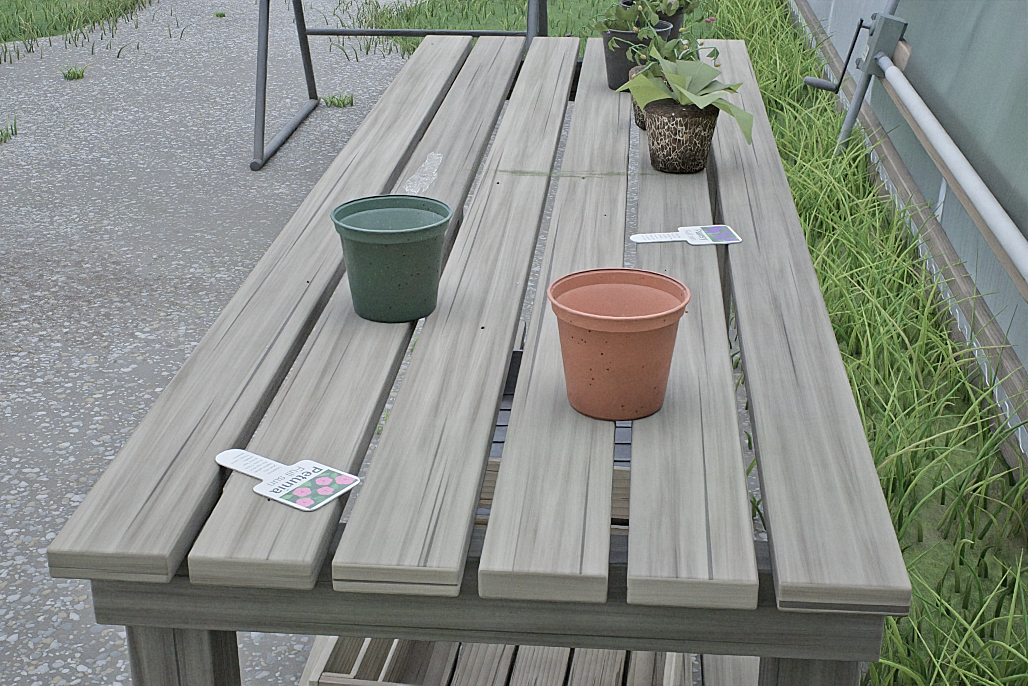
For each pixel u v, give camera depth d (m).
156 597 0.979
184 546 0.941
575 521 0.944
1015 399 2.694
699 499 0.970
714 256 1.421
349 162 1.737
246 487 0.988
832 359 1.186
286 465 1.017
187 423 1.080
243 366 1.177
